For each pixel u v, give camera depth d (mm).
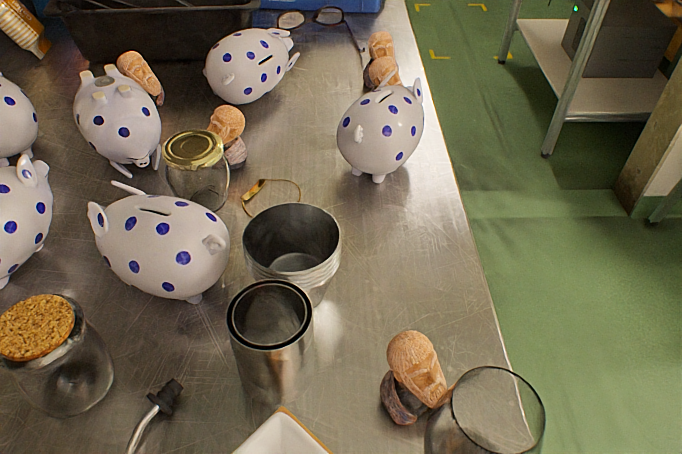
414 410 436
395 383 441
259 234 513
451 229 611
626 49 2119
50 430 439
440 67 2716
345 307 532
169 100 795
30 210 525
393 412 438
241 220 617
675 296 1695
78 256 574
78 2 806
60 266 564
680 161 1772
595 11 1747
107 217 493
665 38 2088
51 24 968
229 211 627
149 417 434
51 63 868
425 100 805
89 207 487
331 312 527
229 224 612
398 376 422
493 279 1734
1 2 815
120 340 501
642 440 1364
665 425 1393
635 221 1936
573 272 1760
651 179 1825
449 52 2832
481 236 1871
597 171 2137
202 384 470
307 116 770
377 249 588
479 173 2118
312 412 454
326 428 444
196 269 474
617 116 2047
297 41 935
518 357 1530
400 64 882
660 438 1369
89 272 559
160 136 731
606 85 2171
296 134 738
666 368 1512
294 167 687
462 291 548
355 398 463
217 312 525
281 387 437
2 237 498
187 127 747
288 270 533
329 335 508
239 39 728
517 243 1850
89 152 703
